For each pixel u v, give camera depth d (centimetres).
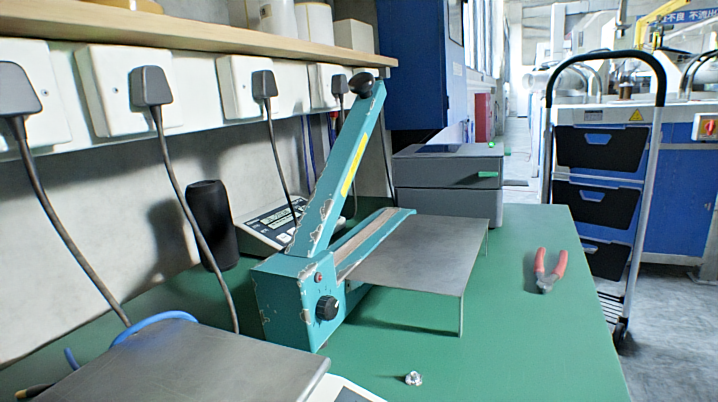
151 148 69.4
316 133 108.0
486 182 73.9
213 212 63.4
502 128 862.8
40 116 26.1
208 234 63.9
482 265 61.9
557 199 156.1
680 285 179.9
